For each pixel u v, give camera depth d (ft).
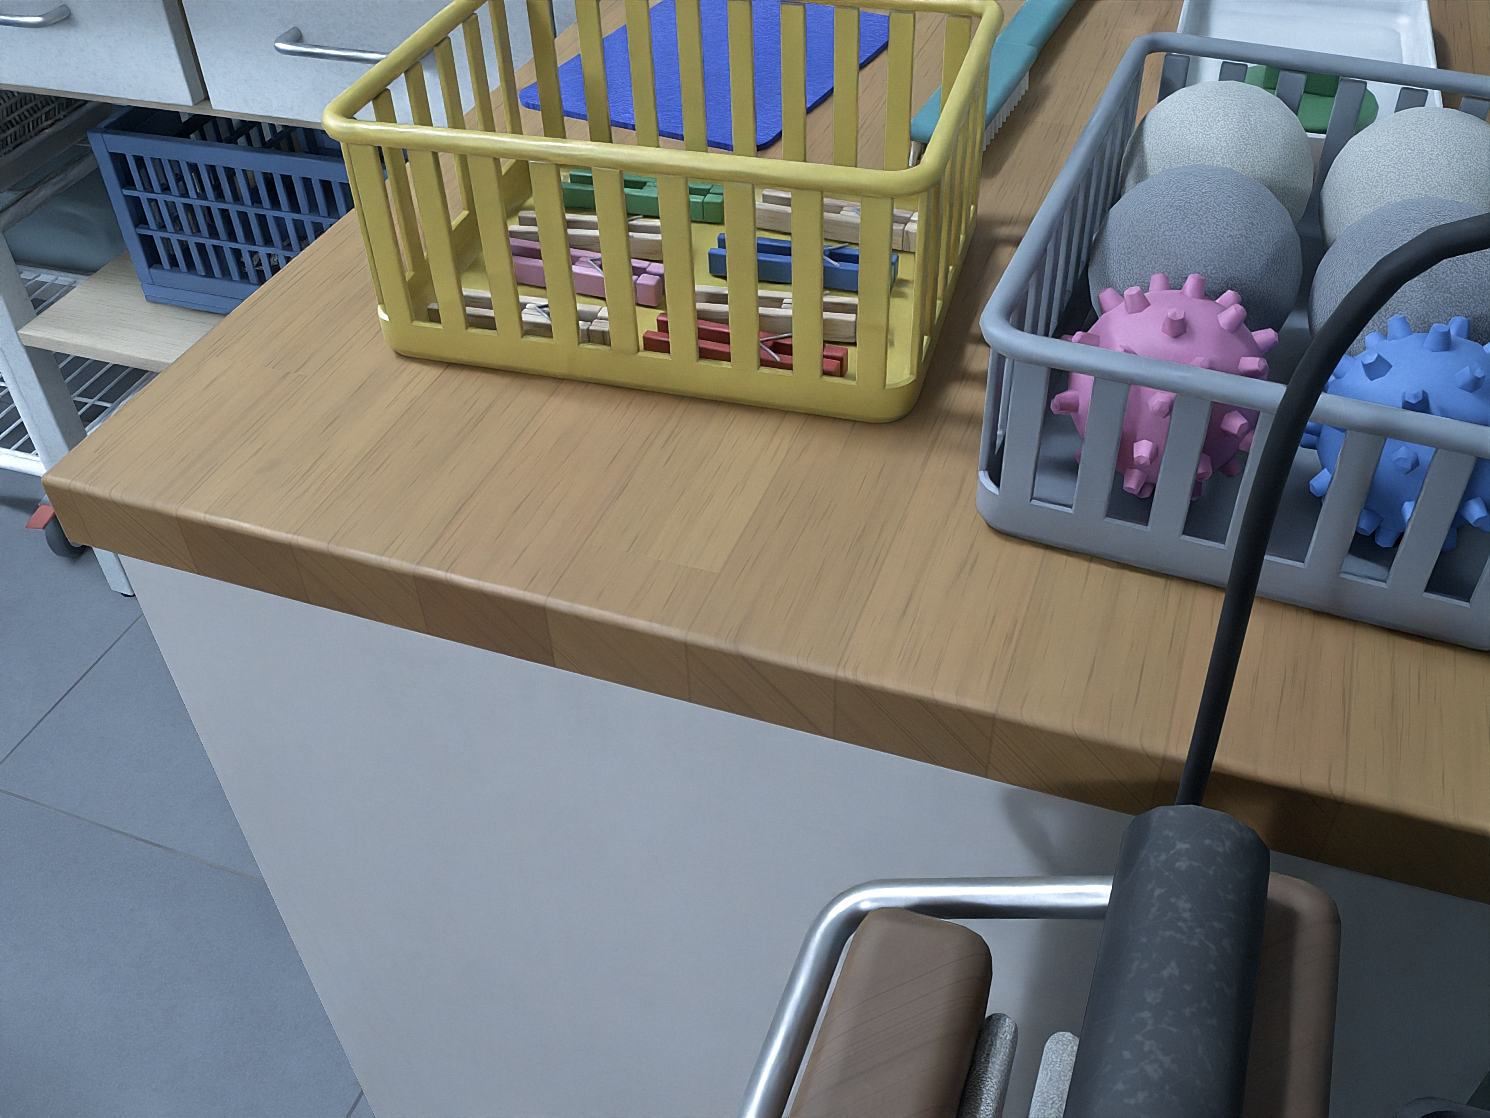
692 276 1.458
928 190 1.349
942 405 1.551
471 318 1.650
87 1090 4.026
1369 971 1.267
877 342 1.444
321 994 2.197
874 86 2.207
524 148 1.397
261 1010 4.213
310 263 1.842
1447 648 1.246
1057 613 1.298
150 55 3.737
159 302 4.815
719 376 1.533
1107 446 1.254
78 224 7.030
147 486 1.490
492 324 1.647
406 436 1.541
